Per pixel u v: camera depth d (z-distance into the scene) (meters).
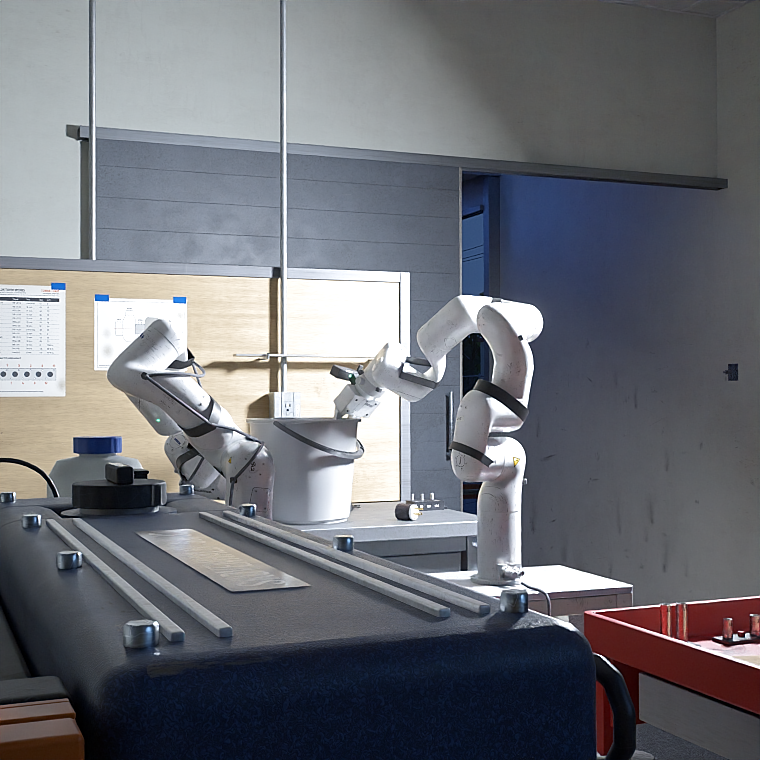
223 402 3.090
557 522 6.897
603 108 5.300
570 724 0.392
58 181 4.378
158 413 2.432
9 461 0.938
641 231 6.112
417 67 4.949
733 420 5.427
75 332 2.946
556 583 2.491
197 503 0.843
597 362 6.500
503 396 2.437
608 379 6.397
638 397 6.134
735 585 5.411
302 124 4.749
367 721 0.365
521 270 7.309
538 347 7.109
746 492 5.341
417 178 4.871
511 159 5.116
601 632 1.775
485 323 2.465
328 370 3.203
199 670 0.351
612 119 5.318
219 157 4.549
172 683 0.345
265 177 4.619
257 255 4.602
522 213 7.299
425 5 4.967
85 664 0.372
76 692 0.370
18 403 2.891
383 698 0.367
